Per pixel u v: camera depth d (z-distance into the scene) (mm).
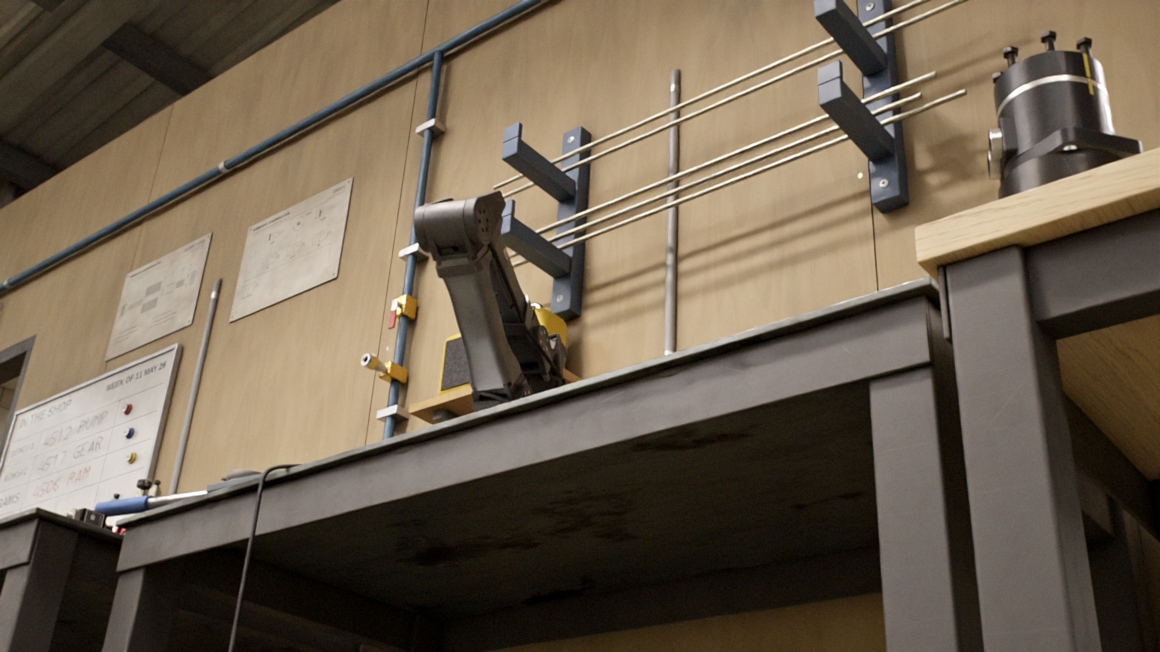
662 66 2507
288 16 5447
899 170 1983
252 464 2871
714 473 1531
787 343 1191
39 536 1804
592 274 2390
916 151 2013
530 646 2112
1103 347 1137
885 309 1135
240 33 5541
